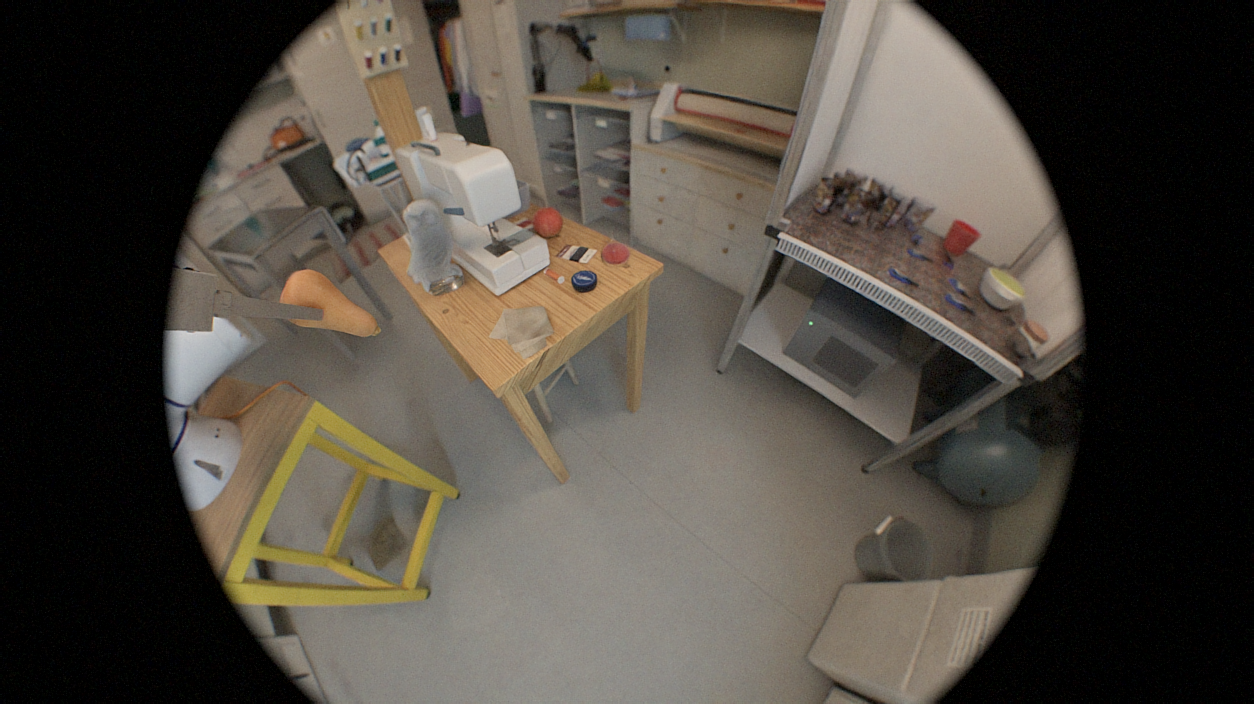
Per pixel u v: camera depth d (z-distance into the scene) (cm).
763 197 126.7
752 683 71.3
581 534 101.5
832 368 107.3
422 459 116.6
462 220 73.5
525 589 89.8
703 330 160.0
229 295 17.5
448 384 139.7
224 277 163.6
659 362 147.4
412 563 81.1
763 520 103.0
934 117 68.9
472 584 89.6
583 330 63.1
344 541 93.6
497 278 62.3
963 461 82.5
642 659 77.4
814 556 93.9
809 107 56.0
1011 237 70.3
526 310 61.7
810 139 72.9
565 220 87.5
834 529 99.0
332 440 119.4
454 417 129.0
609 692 71.4
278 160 157.7
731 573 92.7
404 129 70.6
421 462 115.8
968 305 63.8
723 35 126.5
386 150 96.1
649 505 107.8
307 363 147.7
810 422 126.8
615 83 186.5
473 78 205.5
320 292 27.5
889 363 88.7
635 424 127.8
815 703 65.2
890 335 93.1
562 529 102.4
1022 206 63.0
